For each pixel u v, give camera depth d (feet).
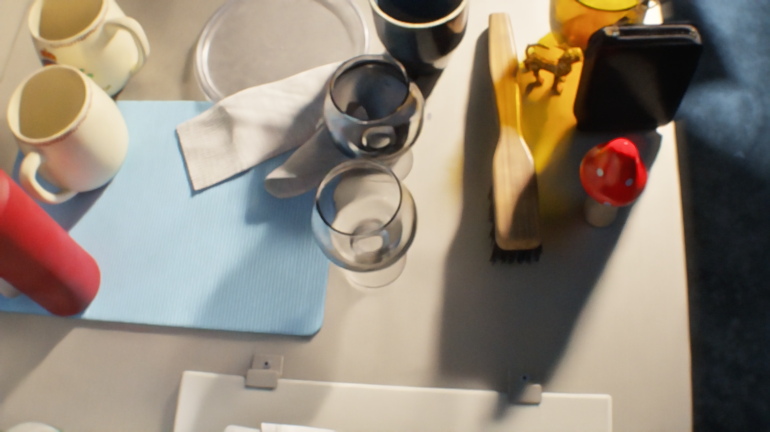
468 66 2.172
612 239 1.928
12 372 1.898
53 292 1.792
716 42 5.555
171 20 2.328
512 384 1.790
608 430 1.697
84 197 2.081
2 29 2.279
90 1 2.170
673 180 1.982
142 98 2.215
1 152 2.182
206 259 1.977
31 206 1.628
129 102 2.199
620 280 1.883
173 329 1.918
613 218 1.924
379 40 2.061
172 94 2.212
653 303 1.851
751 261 4.838
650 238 1.921
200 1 2.349
